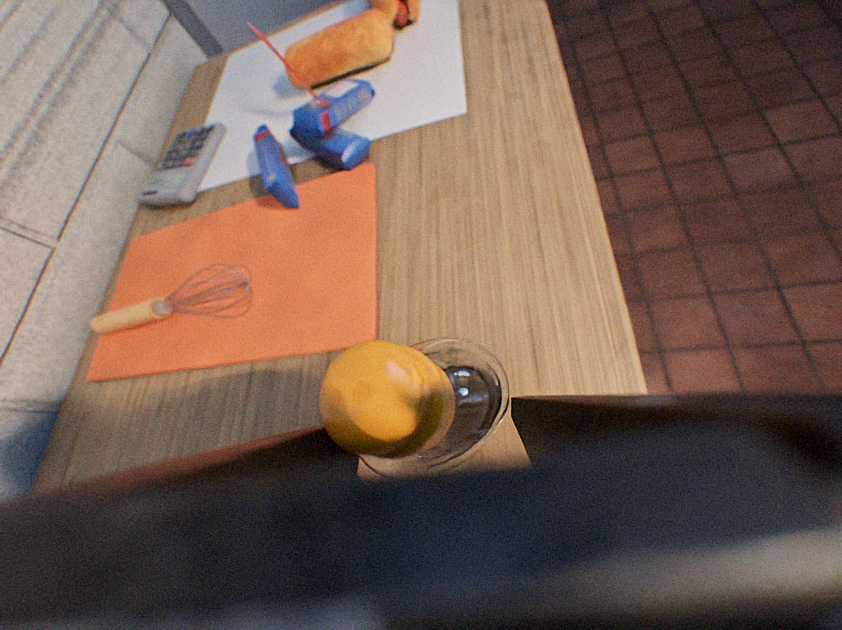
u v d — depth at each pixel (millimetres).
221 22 657
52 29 387
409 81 354
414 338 245
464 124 305
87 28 424
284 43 486
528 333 218
